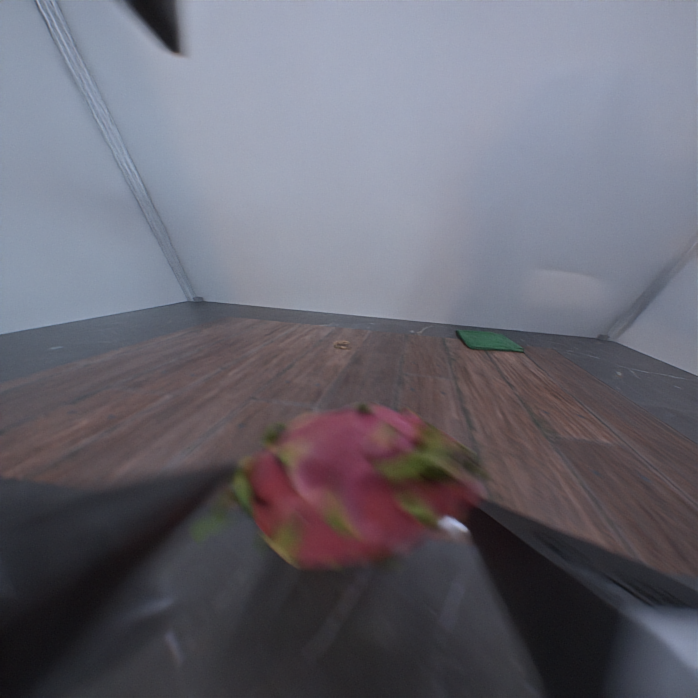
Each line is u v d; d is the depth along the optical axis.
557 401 0.309
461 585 0.126
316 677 0.095
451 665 0.101
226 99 0.412
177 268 0.618
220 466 0.075
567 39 0.334
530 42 0.339
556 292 0.567
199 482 0.060
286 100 0.405
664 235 0.471
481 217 0.485
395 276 0.585
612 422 0.274
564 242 0.497
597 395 0.332
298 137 0.435
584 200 0.449
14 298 0.383
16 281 0.382
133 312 0.538
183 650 0.099
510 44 0.342
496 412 0.275
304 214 0.517
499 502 0.171
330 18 0.345
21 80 0.354
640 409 0.306
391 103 0.394
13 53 0.344
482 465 0.201
